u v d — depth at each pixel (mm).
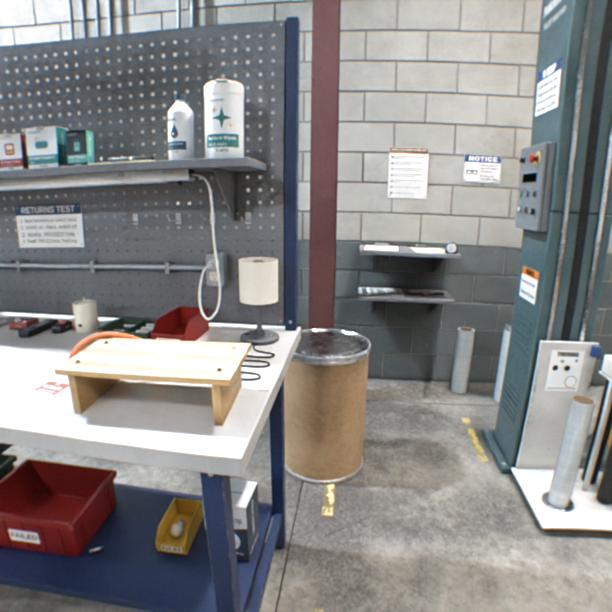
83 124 1283
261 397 922
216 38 1172
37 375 993
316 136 2395
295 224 1292
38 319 1406
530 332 1902
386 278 3021
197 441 745
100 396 896
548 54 1693
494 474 2044
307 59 2694
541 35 1759
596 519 1630
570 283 1764
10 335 1286
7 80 1272
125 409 848
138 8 2715
